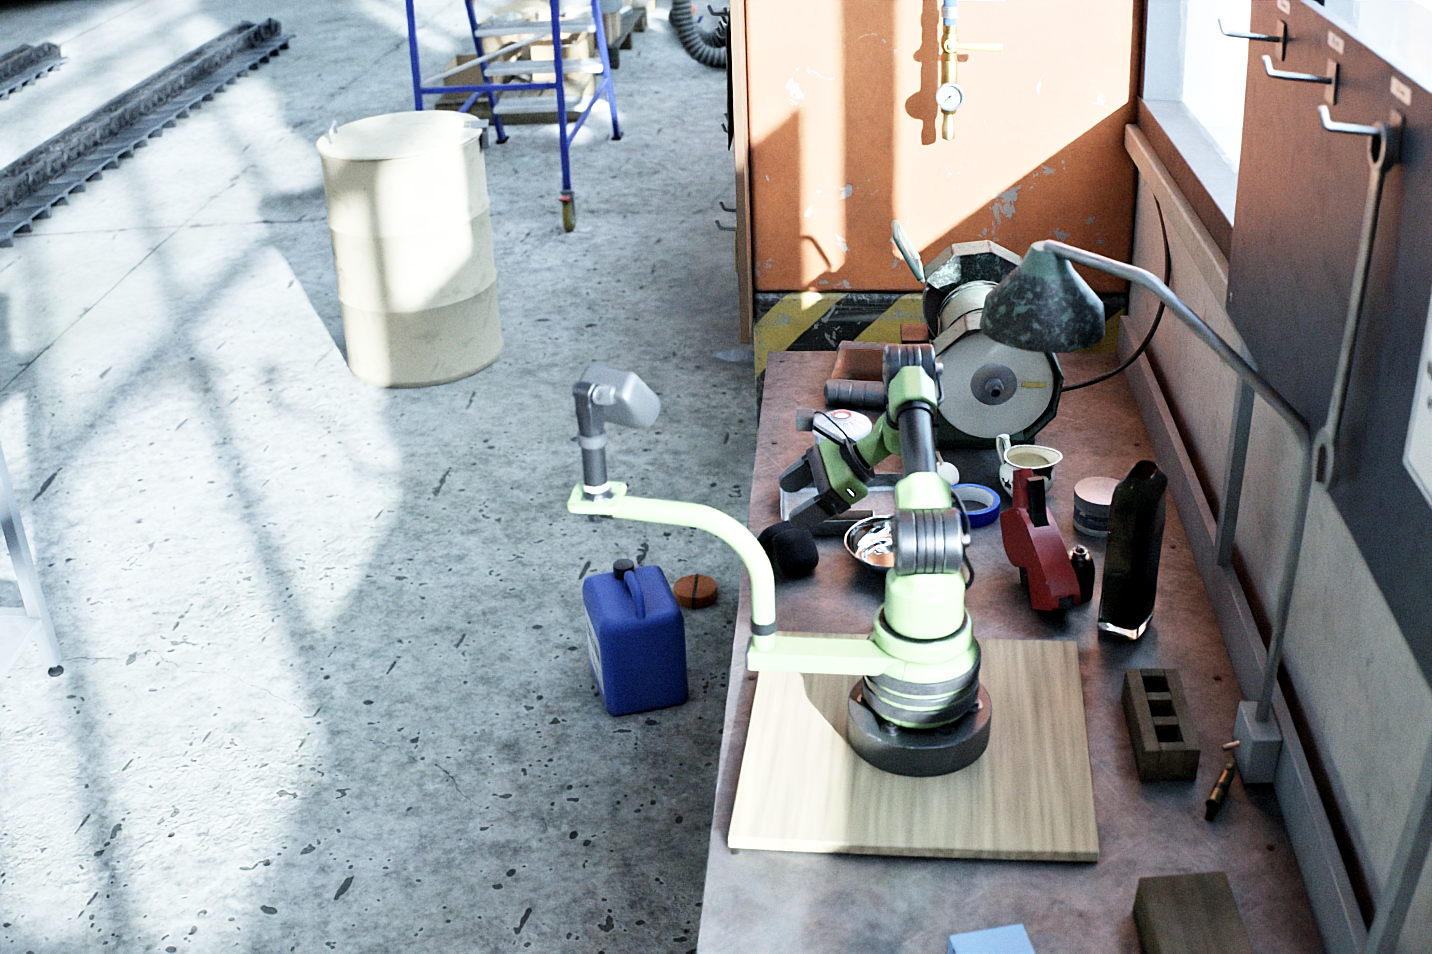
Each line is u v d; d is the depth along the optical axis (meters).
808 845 1.683
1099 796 1.749
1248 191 1.788
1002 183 2.940
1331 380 1.476
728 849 1.699
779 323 3.120
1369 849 1.529
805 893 1.630
